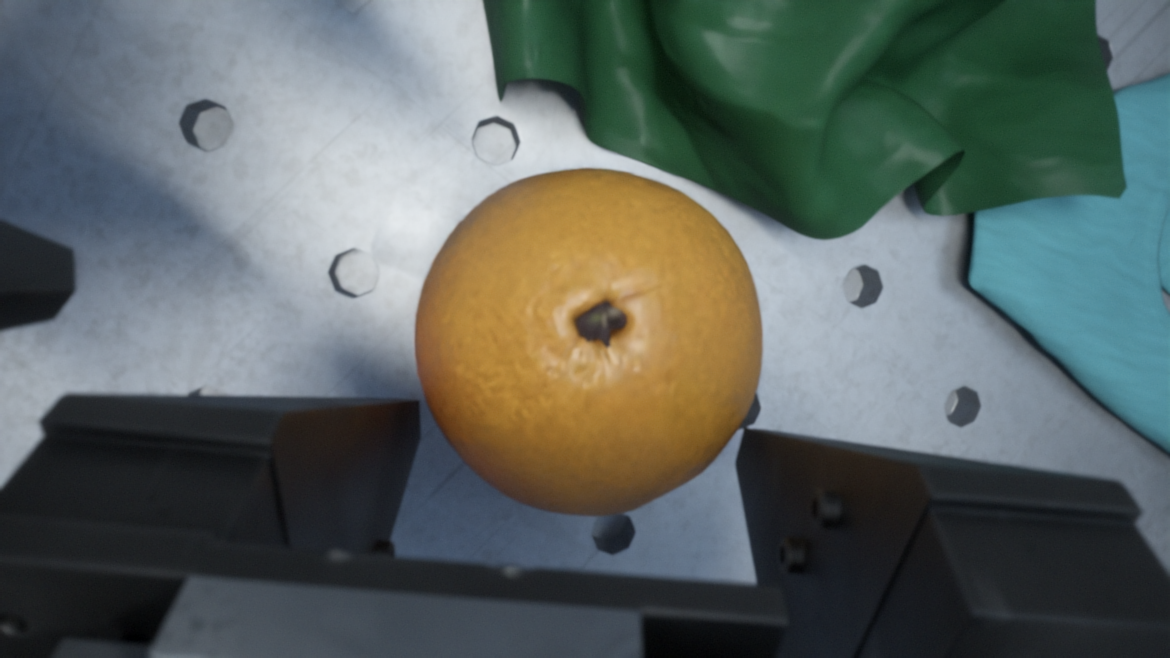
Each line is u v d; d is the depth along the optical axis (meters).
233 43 0.200
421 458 0.220
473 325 0.147
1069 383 0.254
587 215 0.147
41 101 0.194
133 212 0.200
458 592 0.072
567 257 0.142
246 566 0.072
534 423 0.145
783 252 0.232
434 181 0.213
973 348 0.247
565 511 0.167
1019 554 0.087
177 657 0.065
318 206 0.208
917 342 0.243
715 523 0.237
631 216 0.148
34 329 0.199
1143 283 0.250
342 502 0.120
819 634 0.122
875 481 0.106
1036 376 0.252
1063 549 0.088
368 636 0.068
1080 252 0.242
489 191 0.216
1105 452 0.260
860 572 0.108
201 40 0.199
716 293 0.149
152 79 0.198
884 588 0.100
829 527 0.119
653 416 0.144
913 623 0.092
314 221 0.208
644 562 0.234
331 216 0.209
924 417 0.246
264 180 0.205
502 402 0.146
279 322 0.209
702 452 0.158
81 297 0.200
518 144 0.222
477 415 0.150
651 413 0.144
